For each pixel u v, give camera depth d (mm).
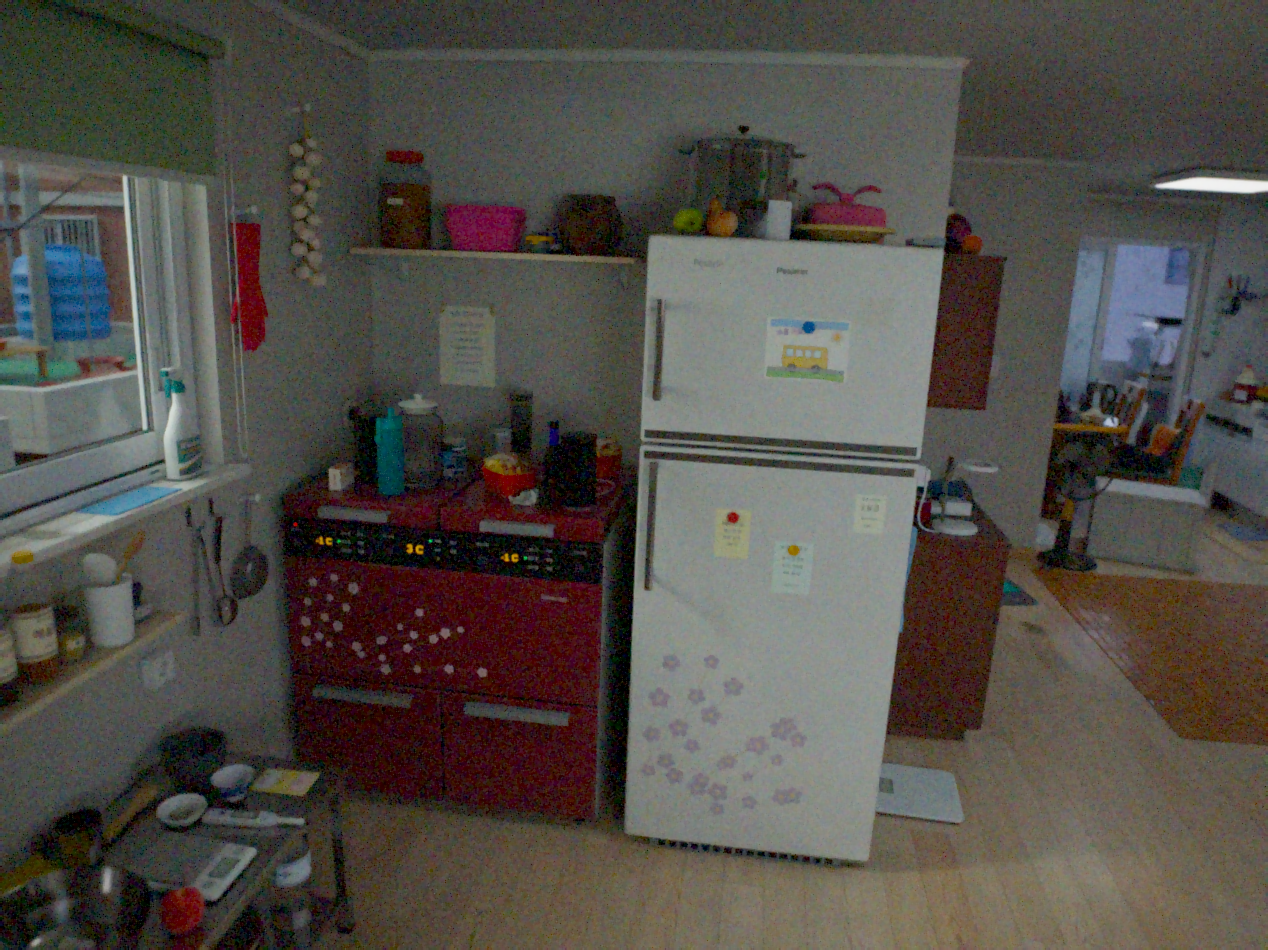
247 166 2221
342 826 2058
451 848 2472
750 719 2362
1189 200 6258
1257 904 2326
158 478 2065
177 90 1900
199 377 2177
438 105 2825
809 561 2236
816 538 2219
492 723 2499
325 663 2530
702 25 2376
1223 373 6584
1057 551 5223
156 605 1995
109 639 1672
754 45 2573
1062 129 3717
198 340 2154
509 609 2406
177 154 1919
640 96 2734
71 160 1605
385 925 2167
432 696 2505
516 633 2421
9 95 1459
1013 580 4842
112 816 1818
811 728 2344
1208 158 4248
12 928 1409
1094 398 6065
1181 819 2710
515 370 2998
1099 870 2465
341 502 2403
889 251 2034
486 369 3010
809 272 2070
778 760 2379
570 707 2453
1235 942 2185
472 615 2426
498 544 2365
